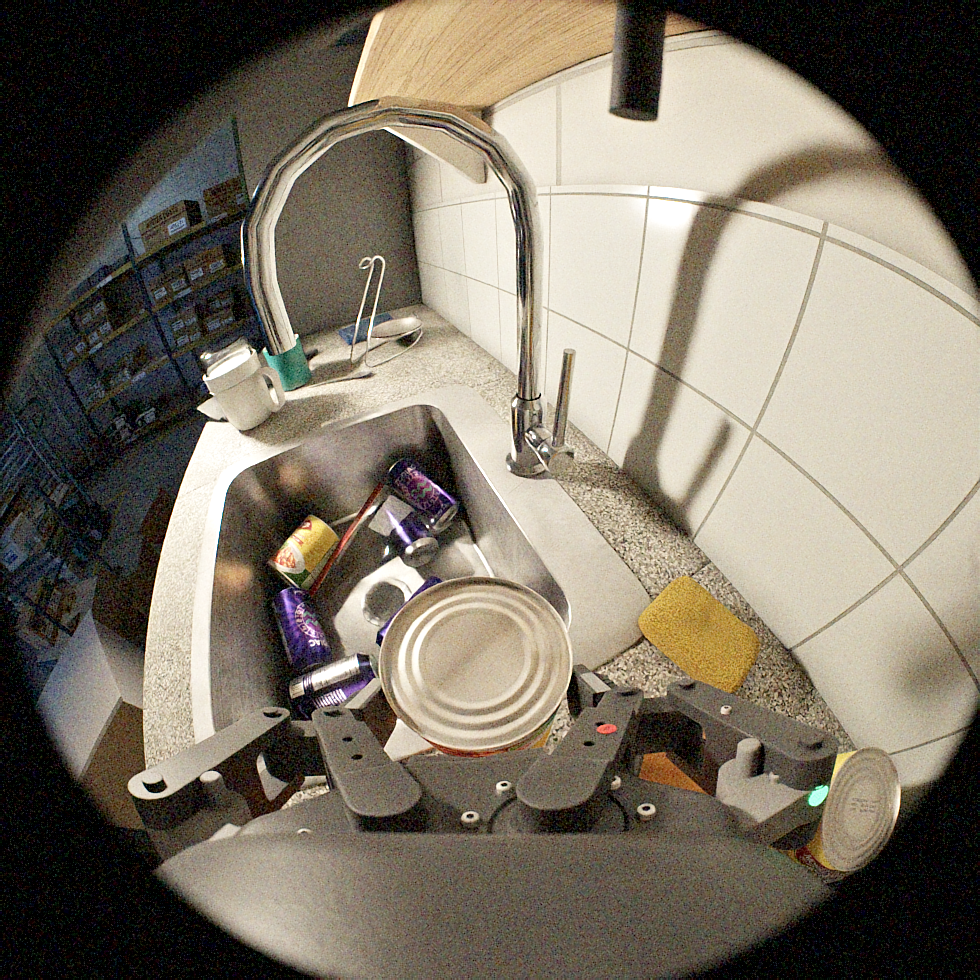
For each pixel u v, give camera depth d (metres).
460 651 0.125
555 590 0.298
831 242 0.099
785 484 0.199
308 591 0.464
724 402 0.228
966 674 0.061
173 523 0.346
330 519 0.549
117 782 0.289
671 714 0.078
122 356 1.849
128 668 0.514
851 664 0.159
